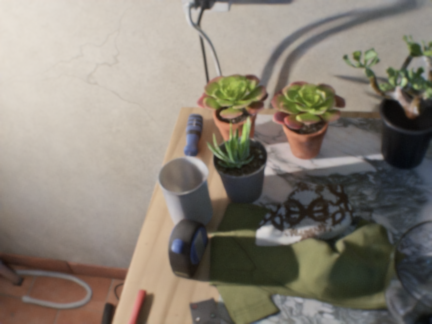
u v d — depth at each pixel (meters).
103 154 1.167
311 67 0.884
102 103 1.042
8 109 1.105
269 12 0.814
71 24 0.898
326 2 0.779
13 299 1.617
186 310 0.653
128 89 1.000
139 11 0.855
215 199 0.783
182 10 0.840
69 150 1.179
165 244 0.734
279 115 0.758
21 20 0.905
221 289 0.665
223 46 0.884
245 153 0.717
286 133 0.785
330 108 0.735
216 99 0.798
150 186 1.228
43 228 1.486
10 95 1.069
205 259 0.707
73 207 1.363
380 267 0.643
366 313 0.612
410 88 0.673
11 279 1.606
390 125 0.712
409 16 0.765
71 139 1.147
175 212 0.712
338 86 0.904
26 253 1.640
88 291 1.593
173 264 0.671
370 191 0.751
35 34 0.927
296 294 0.645
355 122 0.862
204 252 0.716
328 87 0.771
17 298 1.619
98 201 1.318
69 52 0.950
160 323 0.643
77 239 1.494
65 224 1.441
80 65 0.972
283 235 0.698
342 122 0.866
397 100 0.763
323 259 0.632
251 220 0.726
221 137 0.879
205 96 0.804
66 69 0.985
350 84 0.895
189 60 0.920
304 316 0.623
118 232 1.417
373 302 0.615
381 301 0.611
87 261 1.591
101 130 1.106
